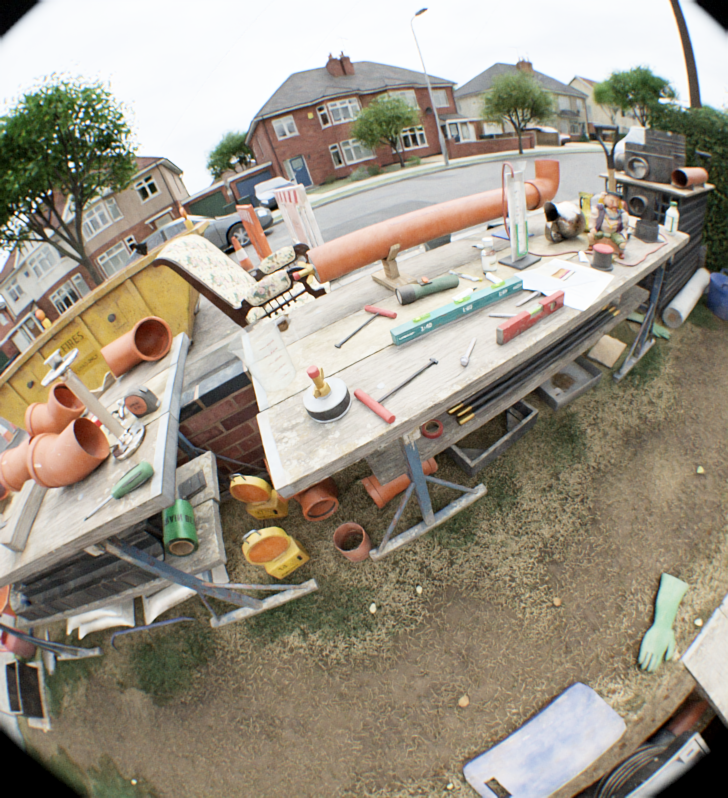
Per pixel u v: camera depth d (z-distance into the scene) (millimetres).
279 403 677
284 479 517
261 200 10622
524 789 245
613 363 1236
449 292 840
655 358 1167
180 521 737
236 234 6096
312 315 957
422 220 853
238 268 1956
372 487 1046
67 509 423
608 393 1154
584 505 866
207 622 867
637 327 1376
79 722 401
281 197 3140
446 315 699
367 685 643
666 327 1285
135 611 919
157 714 551
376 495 1036
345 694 629
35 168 3100
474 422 850
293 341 867
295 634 806
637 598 567
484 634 683
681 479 753
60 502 445
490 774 320
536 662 564
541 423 1166
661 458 844
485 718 483
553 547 808
